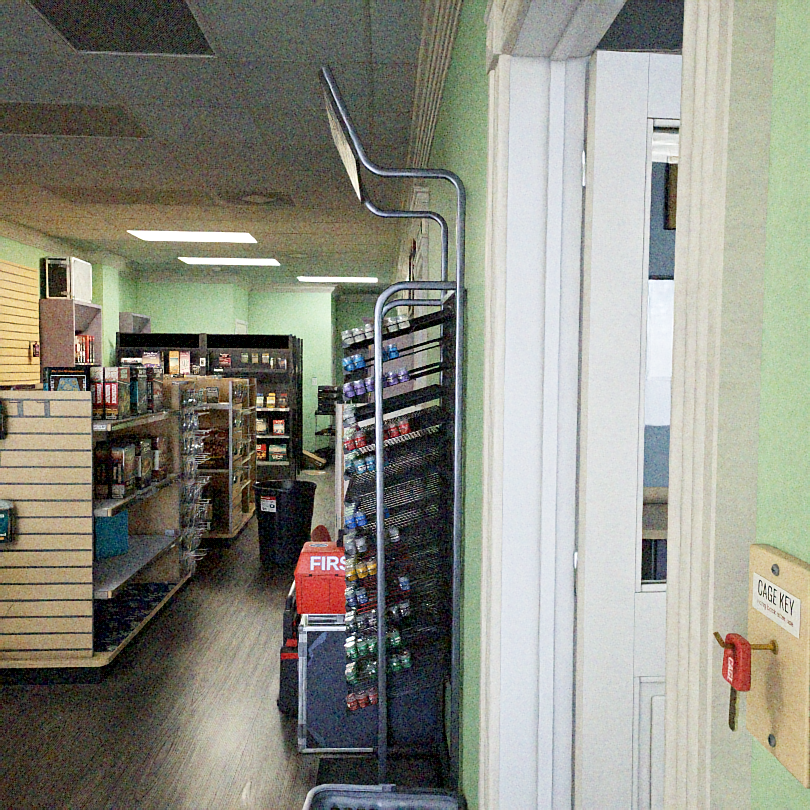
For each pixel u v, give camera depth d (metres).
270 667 3.797
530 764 1.610
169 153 4.752
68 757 2.940
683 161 0.594
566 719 1.608
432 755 2.925
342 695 2.954
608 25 1.413
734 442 0.510
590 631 1.556
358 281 11.764
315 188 5.624
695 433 0.566
